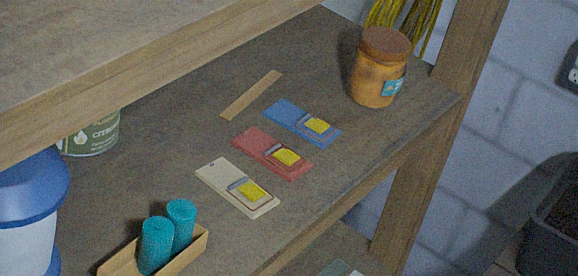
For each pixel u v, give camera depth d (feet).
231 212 3.505
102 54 1.920
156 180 3.562
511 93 6.991
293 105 4.117
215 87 4.137
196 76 4.175
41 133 1.857
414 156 4.850
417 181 4.907
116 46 1.954
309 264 5.184
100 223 3.316
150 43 2.000
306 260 5.205
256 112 4.050
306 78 4.349
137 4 2.107
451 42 4.432
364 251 5.362
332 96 4.273
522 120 7.031
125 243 3.264
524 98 6.943
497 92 7.060
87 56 1.903
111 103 2.011
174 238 3.177
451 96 4.487
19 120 1.762
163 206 3.454
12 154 1.814
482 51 4.356
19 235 2.473
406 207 5.027
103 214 3.356
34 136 1.843
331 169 3.840
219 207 3.513
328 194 3.707
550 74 6.735
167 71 2.135
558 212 5.982
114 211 3.380
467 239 7.819
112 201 3.419
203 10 2.146
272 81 4.258
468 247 7.848
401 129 4.176
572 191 6.213
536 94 6.869
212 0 2.191
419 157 4.833
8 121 1.737
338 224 5.502
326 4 5.833
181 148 3.747
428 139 4.400
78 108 1.919
